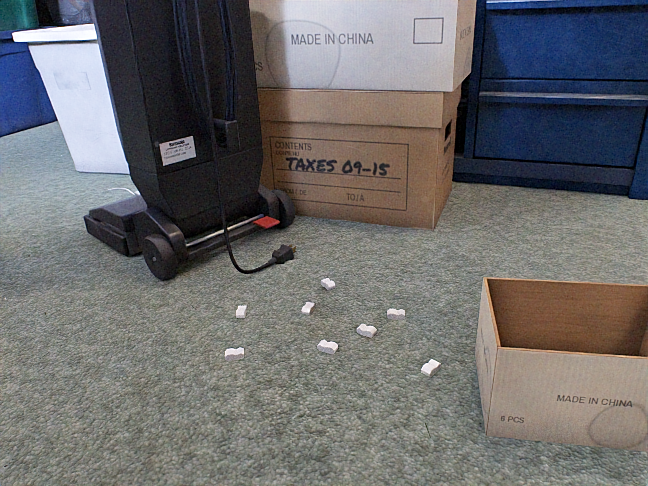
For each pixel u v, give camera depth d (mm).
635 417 573
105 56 923
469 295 902
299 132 1163
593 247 1041
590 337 712
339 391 702
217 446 626
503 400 595
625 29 1126
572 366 559
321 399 690
